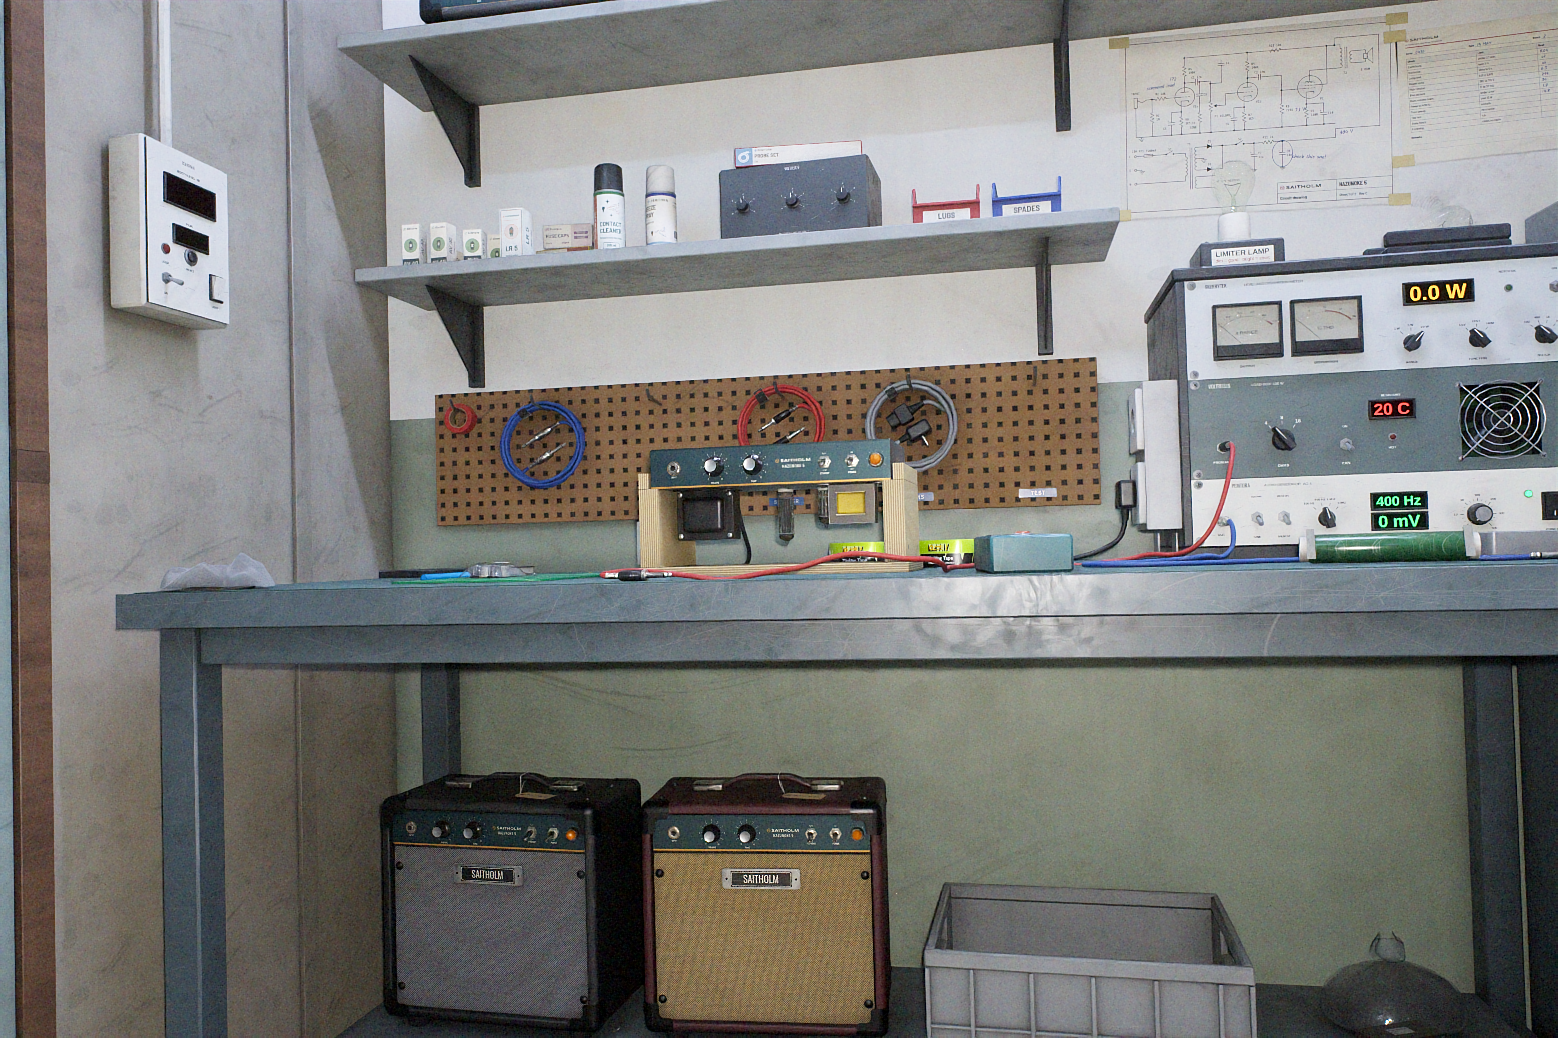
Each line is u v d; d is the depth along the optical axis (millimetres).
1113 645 1153
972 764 1869
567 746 2007
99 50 1428
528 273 1812
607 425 1982
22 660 1275
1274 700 1779
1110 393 1835
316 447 1856
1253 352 1471
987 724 1865
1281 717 1776
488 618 1233
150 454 1493
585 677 2003
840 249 1717
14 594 1273
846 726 1911
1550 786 1534
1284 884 1771
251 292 1705
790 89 1948
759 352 1951
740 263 1785
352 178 1985
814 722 1921
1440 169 1744
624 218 1845
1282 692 1777
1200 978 1365
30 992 1272
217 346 1627
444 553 2060
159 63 1493
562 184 2027
